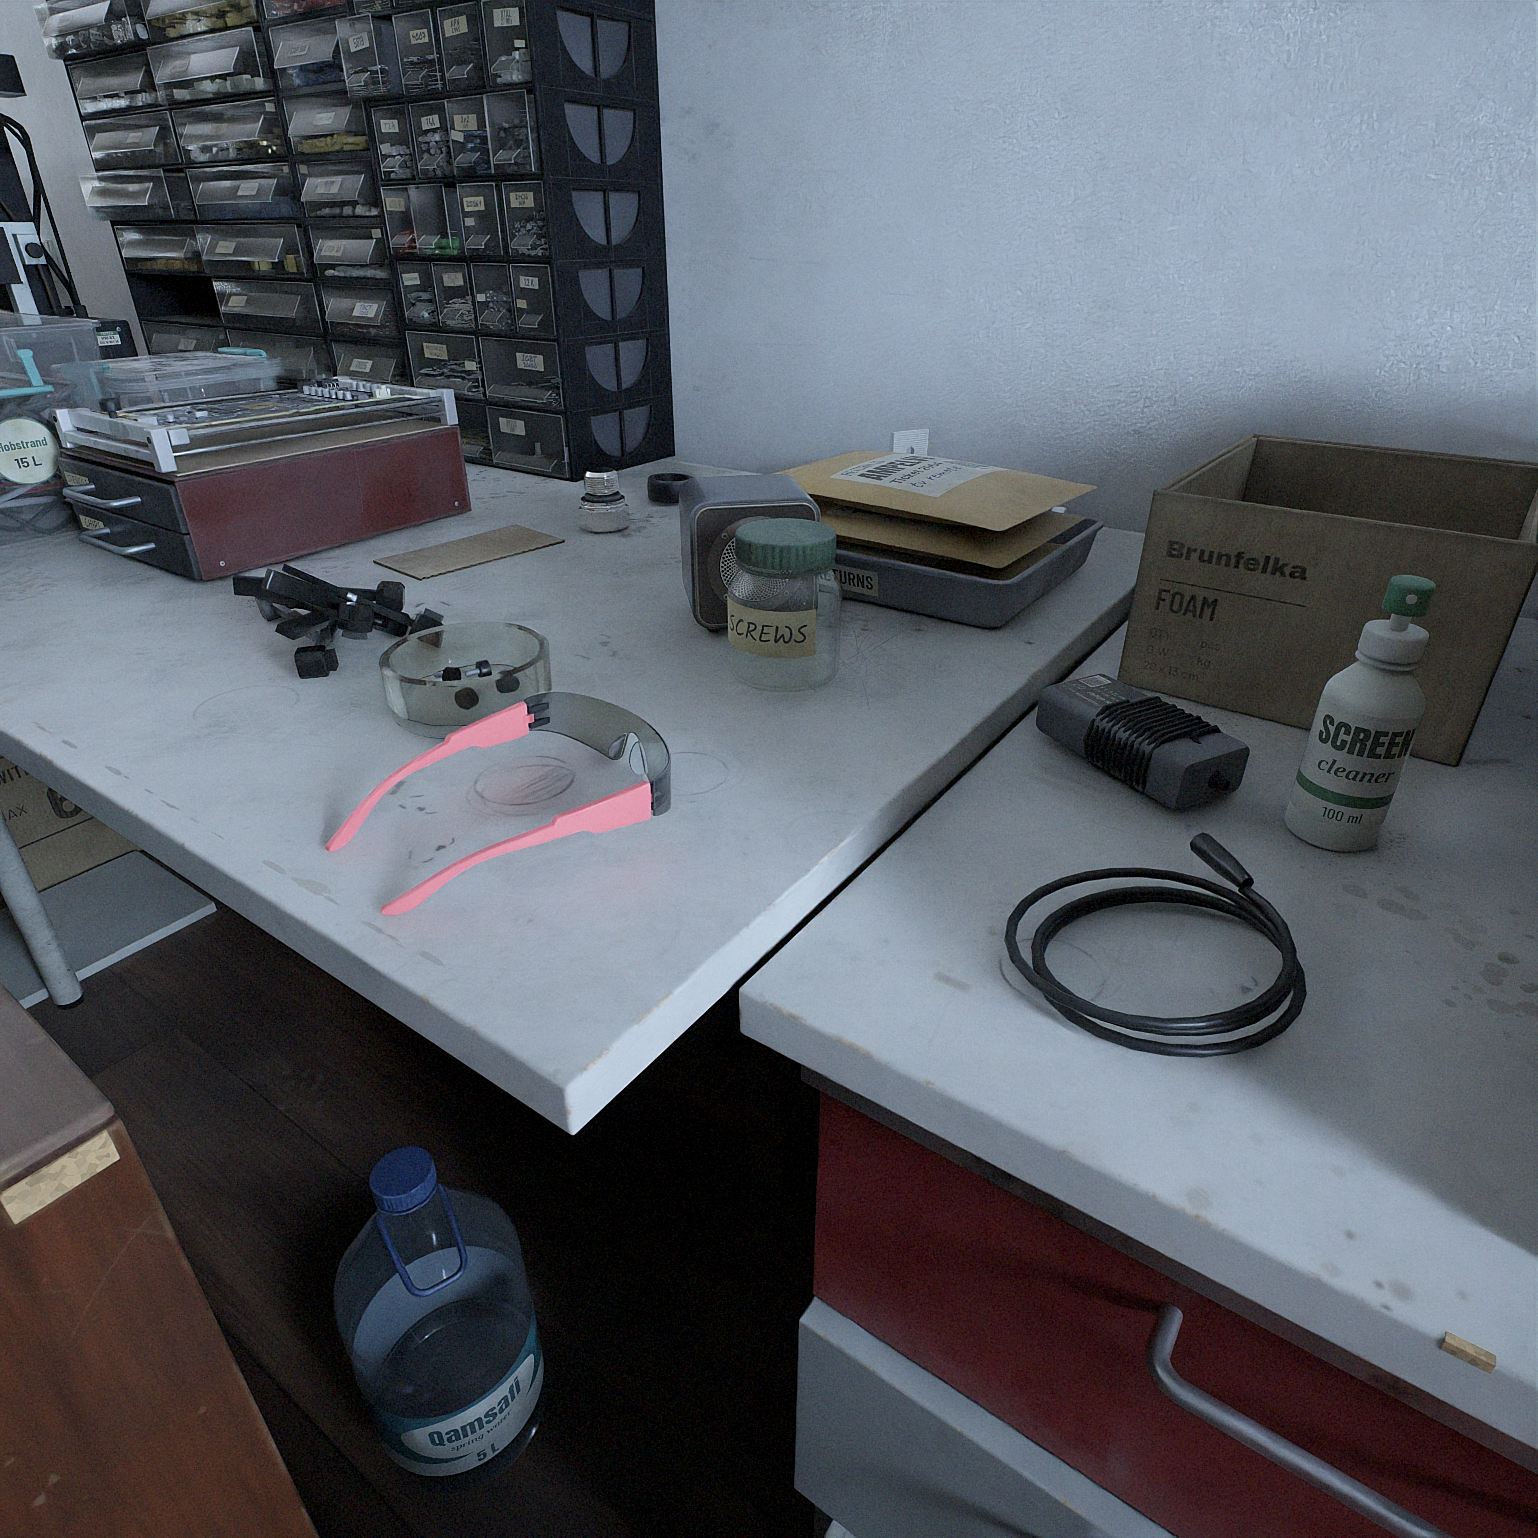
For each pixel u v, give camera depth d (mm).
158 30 1224
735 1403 938
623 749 513
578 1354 979
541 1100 339
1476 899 446
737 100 995
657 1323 1007
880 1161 465
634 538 901
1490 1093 346
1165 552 605
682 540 701
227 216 1286
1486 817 508
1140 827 500
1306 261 774
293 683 614
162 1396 293
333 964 402
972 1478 505
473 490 1068
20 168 1893
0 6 1708
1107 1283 408
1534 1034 371
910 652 656
